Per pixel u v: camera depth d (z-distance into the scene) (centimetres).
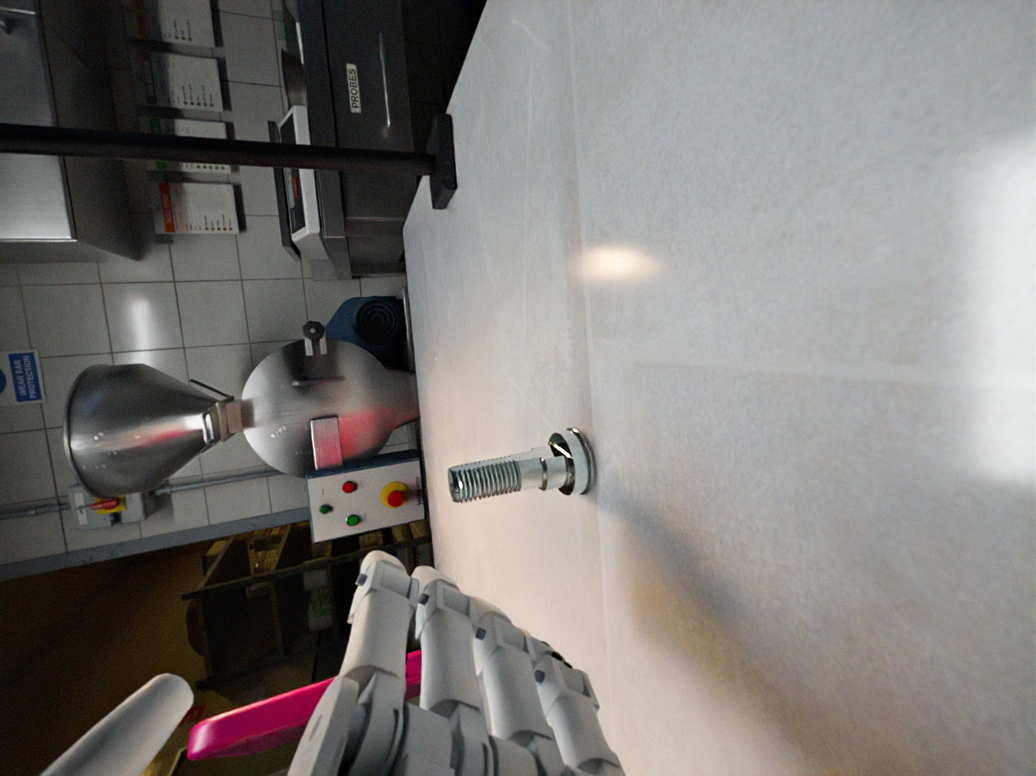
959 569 6.8
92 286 121.6
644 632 15.6
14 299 116.1
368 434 105.1
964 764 7.0
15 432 117.9
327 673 264.3
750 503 10.6
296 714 43.0
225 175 131.0
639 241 13.7
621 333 15.1
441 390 52.8
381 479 101.2
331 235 83.4
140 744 8.0
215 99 126.7
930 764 7.5
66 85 99.9
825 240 8.3
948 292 6.6
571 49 16.4
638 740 16.8
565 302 18.9
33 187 93.8
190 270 129.4
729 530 11.3
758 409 10.1
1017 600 6.2
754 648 10.9
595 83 15.1
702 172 11.0
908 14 6.8
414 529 331.8
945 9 6.3
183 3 122.7
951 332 6.7
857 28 7.4
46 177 94.5
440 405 54.6
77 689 265.4
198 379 131.8
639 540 15.3
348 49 83.0
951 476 6.8
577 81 16.2
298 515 143.7
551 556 23.5
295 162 33.1
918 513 7.3
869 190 7.5
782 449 9.6
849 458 8.3
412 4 146.6
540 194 20.3
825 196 8.2
